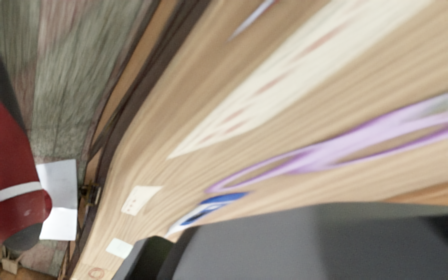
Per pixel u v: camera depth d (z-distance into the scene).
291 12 0.165
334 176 0.196
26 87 0.745
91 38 0.608
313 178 0.198
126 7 0.572
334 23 0.165
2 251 1.864
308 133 0.185
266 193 0.207
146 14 0.483
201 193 0.215
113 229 0.323
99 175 0.362
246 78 0.175
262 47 0.170
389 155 0.188
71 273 0.575
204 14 0.180
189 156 0.200
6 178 0.117
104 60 0.608
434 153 0.186
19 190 0.126
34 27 0.668
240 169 0.199
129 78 0.369
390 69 0.171
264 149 0.191
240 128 0.186
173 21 0.260
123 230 0.307
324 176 0.197
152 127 0.196
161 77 0.194
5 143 0.103
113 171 0.243
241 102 0.180
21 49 0.707
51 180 0.403
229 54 0.173
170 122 0.191
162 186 0.222
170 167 0.208
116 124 0.292
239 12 0.168
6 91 0.094
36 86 0.723
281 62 0.171
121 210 0.282
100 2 0.588
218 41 0.172
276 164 0.195
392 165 0.191
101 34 0.598
